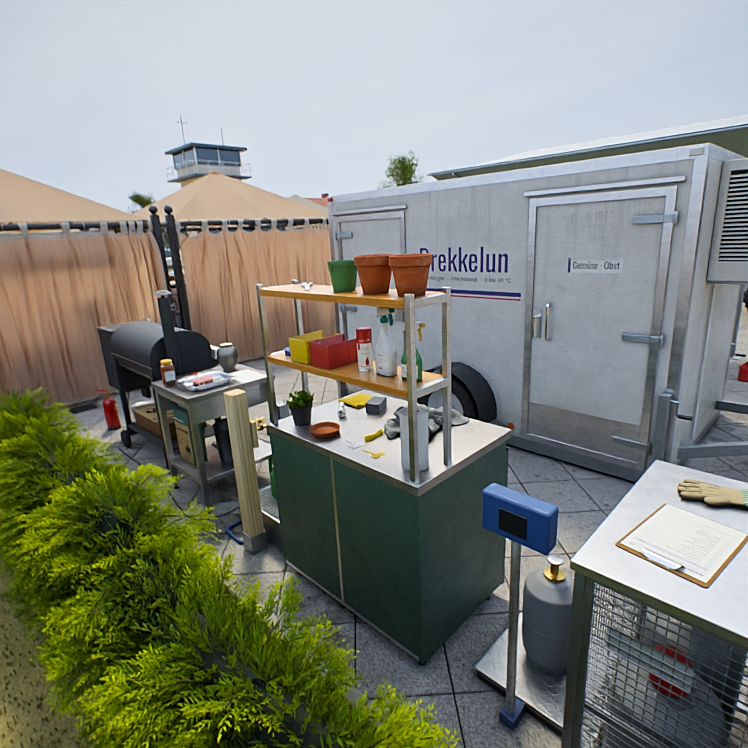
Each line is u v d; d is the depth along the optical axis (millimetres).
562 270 3386
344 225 4832
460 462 1932
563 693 1862
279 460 2422
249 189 7904
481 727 1793
